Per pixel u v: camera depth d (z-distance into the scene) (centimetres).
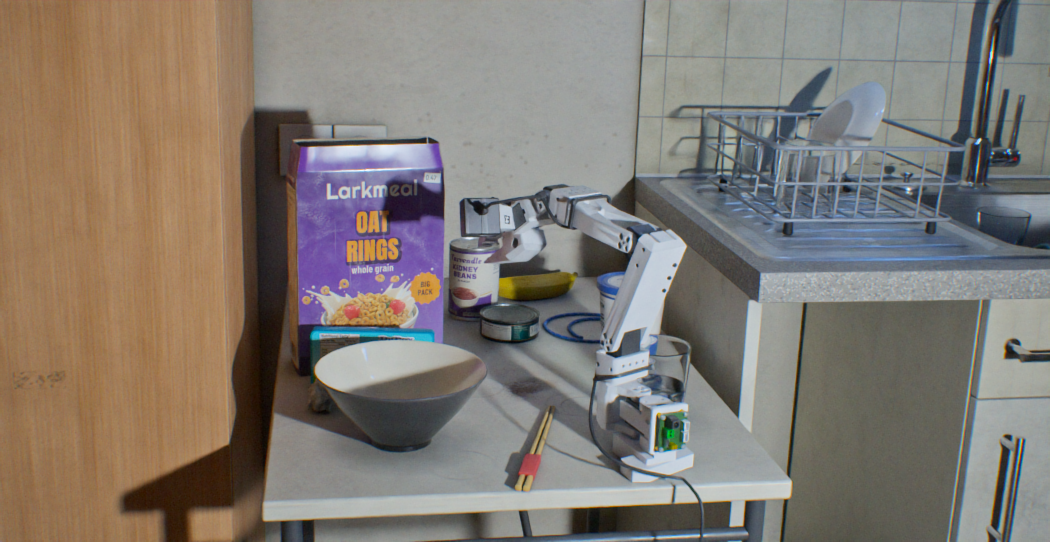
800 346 212.7
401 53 188.0
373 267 149.7
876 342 181.9
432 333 144.6
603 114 195.9
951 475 160.2
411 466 125.4
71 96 122.6
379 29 186.5
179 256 128.6
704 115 197.7
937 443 163.9
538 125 194.6
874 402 182.8
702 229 163.1
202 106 125.0
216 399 133.4
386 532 208.9
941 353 162.6
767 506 220.0
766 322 210.4
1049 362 154.4
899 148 159.4
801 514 211.6
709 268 160.2
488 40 189.7
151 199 126.6
